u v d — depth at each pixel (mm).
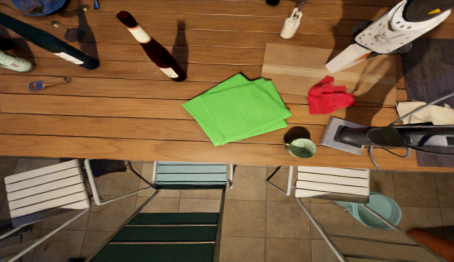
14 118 416
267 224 1044
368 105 430
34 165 1108
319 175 679
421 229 1032
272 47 457
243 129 365
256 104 377
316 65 447
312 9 489
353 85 436
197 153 402
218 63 452
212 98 380
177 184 668
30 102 425
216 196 1076
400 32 241
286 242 1025
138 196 1073
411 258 403
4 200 1062
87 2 489
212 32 471
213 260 343
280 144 410
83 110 422
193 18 480
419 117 410
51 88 433
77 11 482
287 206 1067
